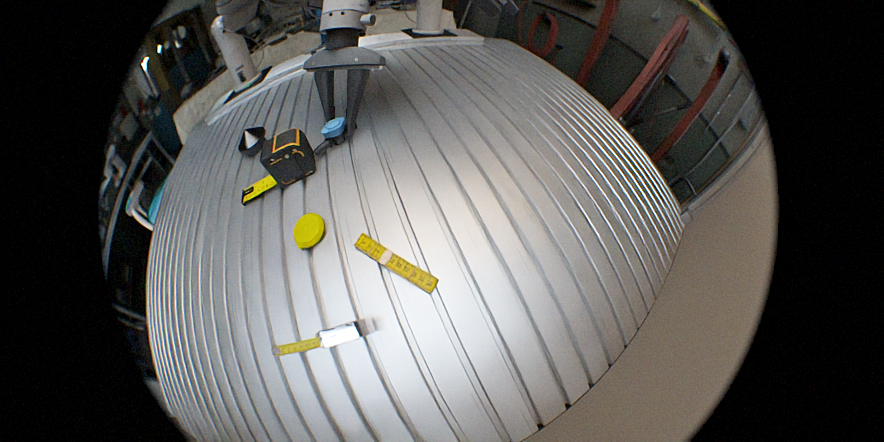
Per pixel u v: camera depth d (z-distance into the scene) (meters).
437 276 0.224
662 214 0.305
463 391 0.160
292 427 0.102
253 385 0.118
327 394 0.142
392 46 0.556
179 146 0.932
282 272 0.207
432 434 0.130
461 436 0.135
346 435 0.115
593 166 0.342
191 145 0.331
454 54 0.566
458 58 0.546
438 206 0.274
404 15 0.911
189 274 0.162
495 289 0.220
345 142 0.320
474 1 0.138
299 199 0.260
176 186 0.245
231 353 0.130
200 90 0.558
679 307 0.127
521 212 0.274
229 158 0.297
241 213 0.238
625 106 0.668
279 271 0.206
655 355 0.104
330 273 0.214
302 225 0.227
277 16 1.469
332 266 0.219
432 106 0.383
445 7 2.043
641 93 0.582
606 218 0.281
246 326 0.160
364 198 0.281
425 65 0.497
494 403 0.152
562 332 0.193
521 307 0.221
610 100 1.060
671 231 0.281
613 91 0.996
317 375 0.152
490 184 0.300
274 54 0.753
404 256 0.233
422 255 0.237
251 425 0.076
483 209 0.272
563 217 0.282
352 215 0.254
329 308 0.194
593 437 0.066
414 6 0.950
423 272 0.215
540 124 0.388
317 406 0.130
